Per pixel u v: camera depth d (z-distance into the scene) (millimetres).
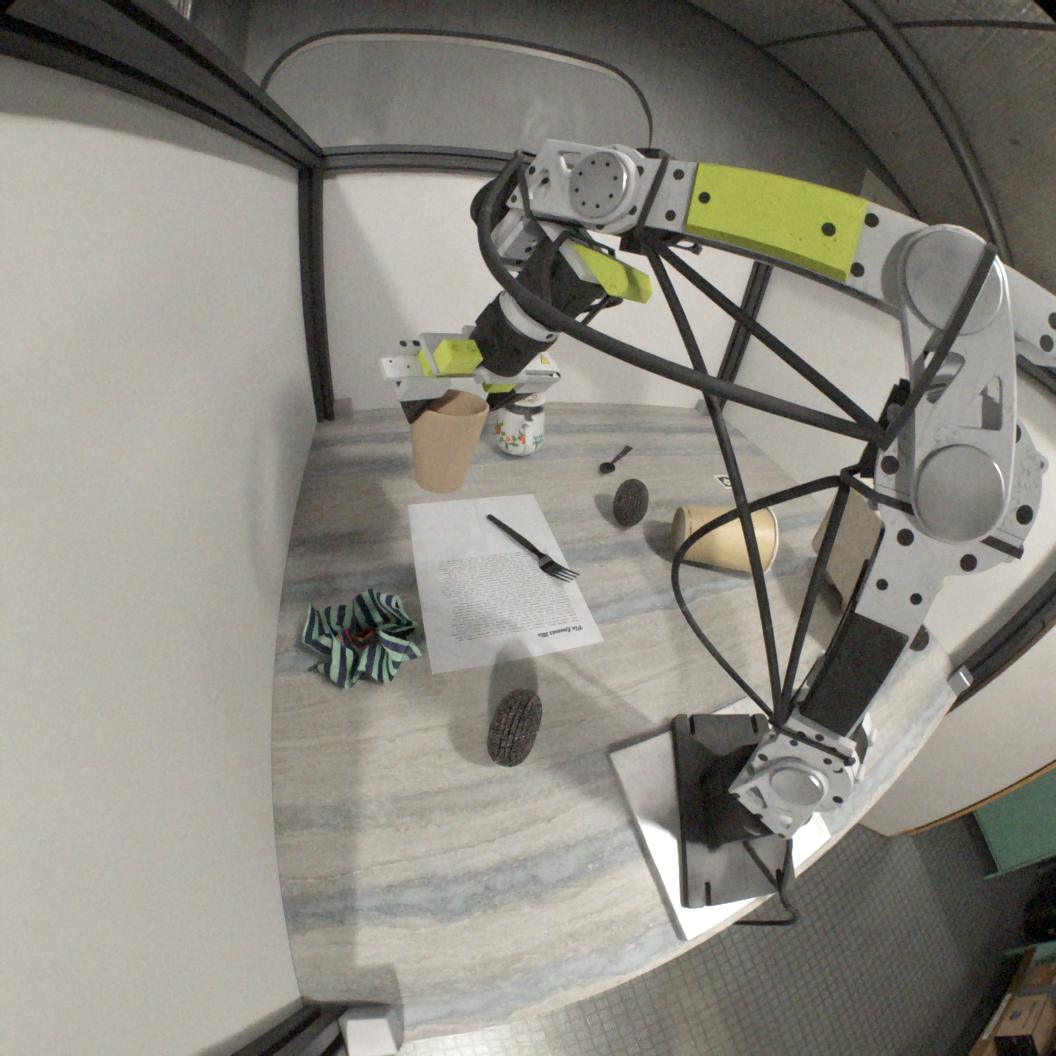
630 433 908
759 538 531
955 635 485
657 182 148
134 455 168
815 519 766
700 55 489
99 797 90
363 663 371
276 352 472
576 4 384
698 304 872
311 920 209
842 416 718
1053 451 271
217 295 263
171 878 111
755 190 116
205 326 250
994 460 84
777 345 139
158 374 188
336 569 504
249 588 353
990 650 388
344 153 437
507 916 244
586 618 501
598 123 618
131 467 165
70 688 95
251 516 380
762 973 561
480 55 455
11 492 73
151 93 70
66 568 106
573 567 565
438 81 486
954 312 77
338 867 252
